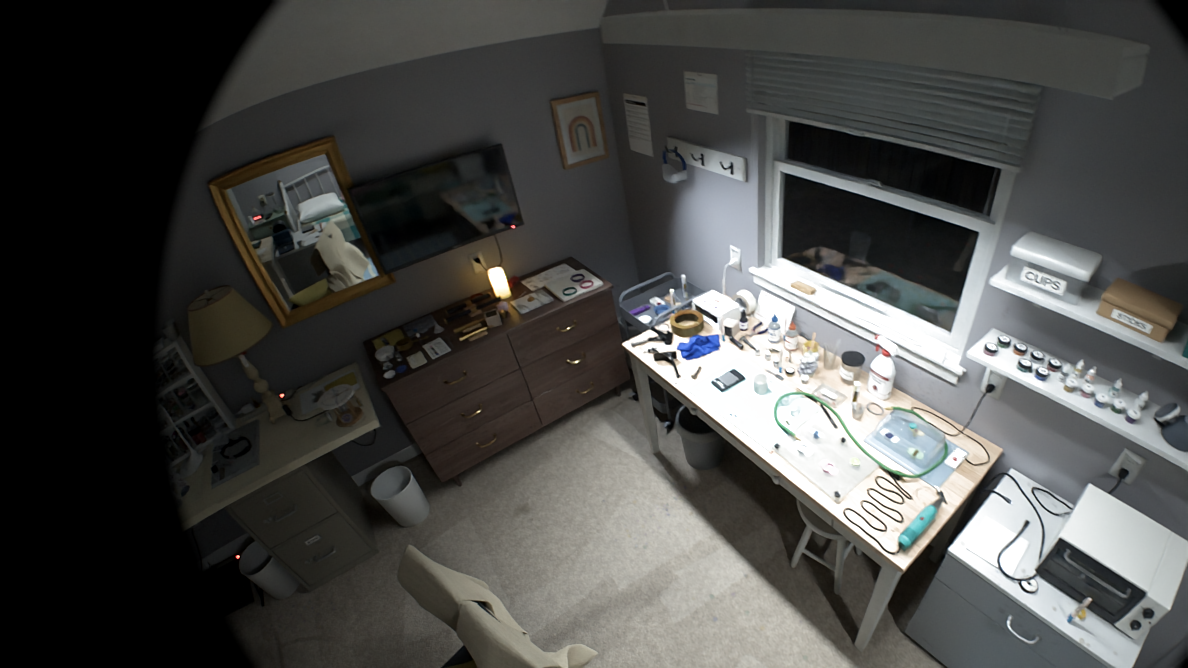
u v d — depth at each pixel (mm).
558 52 2326
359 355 2329
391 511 2285
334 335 2207
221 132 1545
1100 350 1280
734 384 1996
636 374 2359
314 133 1805
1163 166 980
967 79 1208
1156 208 1030
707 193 2335
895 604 1988
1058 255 1152
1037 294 1197
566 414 2998
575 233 2856
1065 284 1139
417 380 2119
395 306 2353
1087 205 1155
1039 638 1290
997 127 1219
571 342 2599
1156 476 1277
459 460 2450
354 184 1998
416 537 2338
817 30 798
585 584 2133
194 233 1621
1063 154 1146
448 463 2412
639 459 2690
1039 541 1440
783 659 1846
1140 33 885
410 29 1778
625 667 1847
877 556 1489
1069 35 538
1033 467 1610
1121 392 1244
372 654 1867
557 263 2830
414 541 2319
